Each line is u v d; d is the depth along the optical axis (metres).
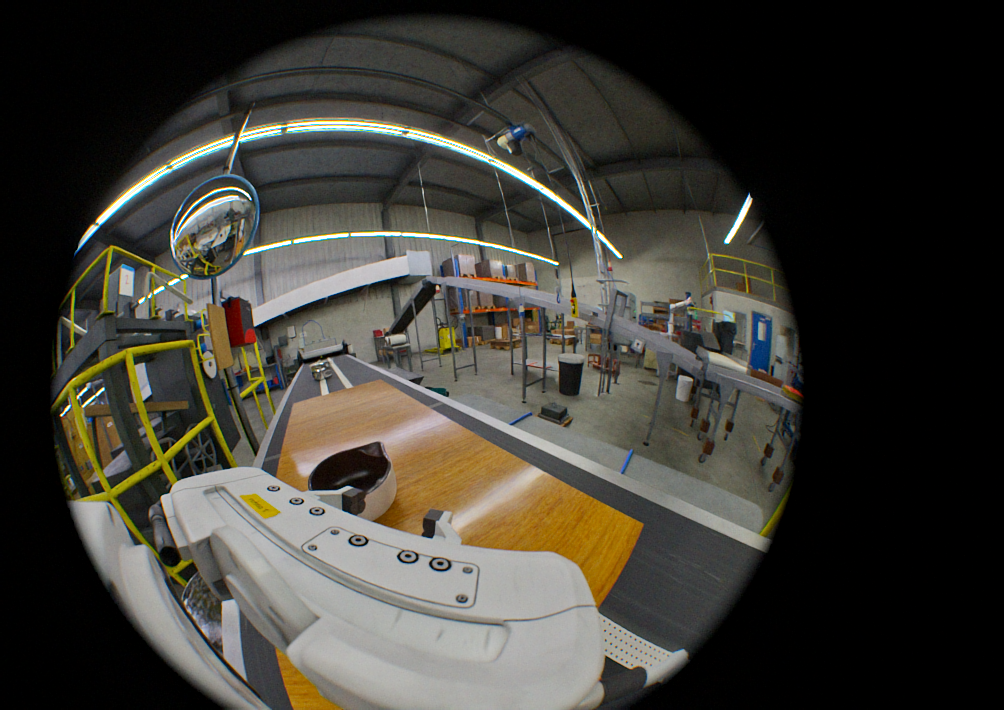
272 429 0.754
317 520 0.077
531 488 0.342
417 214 7.401
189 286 3.815
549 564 0.053
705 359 0.915
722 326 1.052
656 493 0.215
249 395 6.004
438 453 0.502
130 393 0.686
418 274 6.757
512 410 0.866
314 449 0.575
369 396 0.993
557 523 0.255
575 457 0.392
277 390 6.075
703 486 0.192
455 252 8.716
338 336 7.256
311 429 0.712
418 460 0.485
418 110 0.980
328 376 1.562
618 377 3.178
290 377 6.502
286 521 0.069
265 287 5.532
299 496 0.094
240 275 4.886
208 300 4.447
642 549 0.143
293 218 5.217
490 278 8.854
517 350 6.754
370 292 7.433
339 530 0.073
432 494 0.375
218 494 0.069
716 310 1.961
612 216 5.700
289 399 1.155
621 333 1.464
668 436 1.330
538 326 10.569
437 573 0.055
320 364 1.499
